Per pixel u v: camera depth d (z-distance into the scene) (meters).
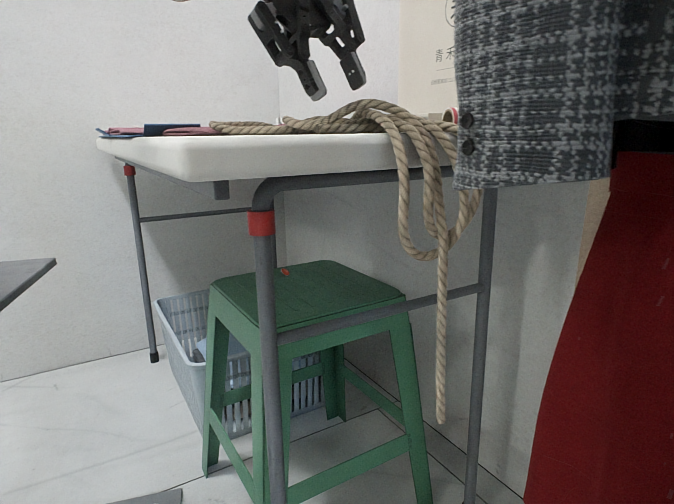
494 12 0.300
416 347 1.173
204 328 1.515
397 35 1.064
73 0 1.305
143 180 1.500
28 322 1.415
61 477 1.011
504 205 0.868
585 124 0.271
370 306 0.774
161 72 1.461
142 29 1.408
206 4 1.487
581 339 0.462
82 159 1.398
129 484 0.988
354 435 1.137
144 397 1.316
